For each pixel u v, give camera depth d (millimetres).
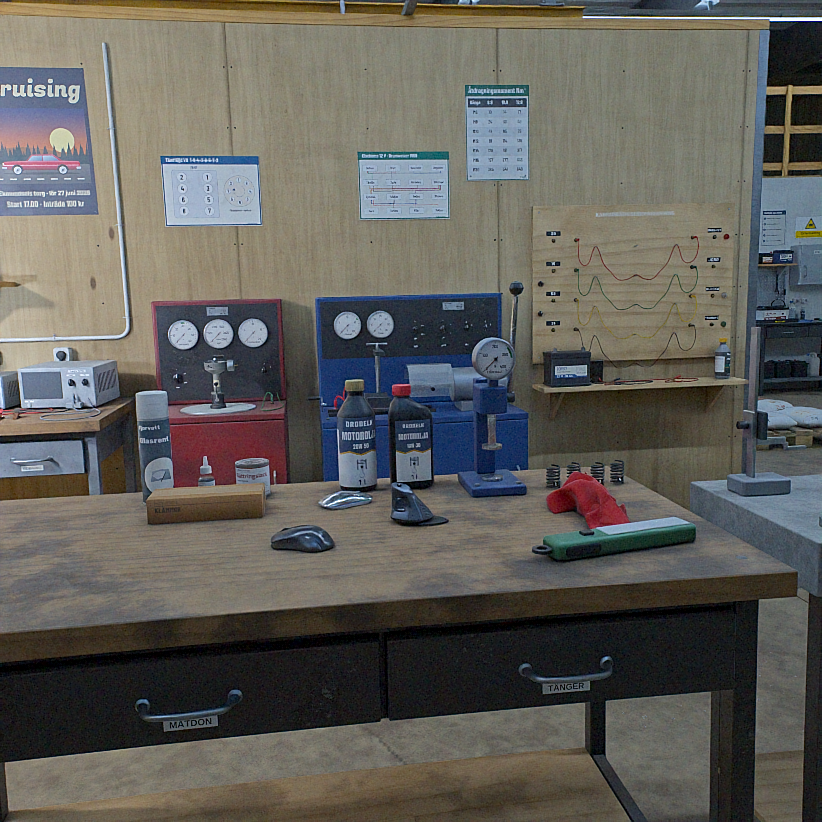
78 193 3438
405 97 3568
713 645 1239
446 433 3257
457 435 3265
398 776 1893
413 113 3582
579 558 1274
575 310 3786
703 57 3726
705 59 3729
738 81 3764
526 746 2336
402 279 3677
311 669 1156
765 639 3004
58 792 2192
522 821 1726
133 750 2376
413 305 3599
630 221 3762
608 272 3782
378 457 3232
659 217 3779
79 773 2274
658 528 1319
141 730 1134
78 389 3196
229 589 1179
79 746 1125
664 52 3698
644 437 3948
